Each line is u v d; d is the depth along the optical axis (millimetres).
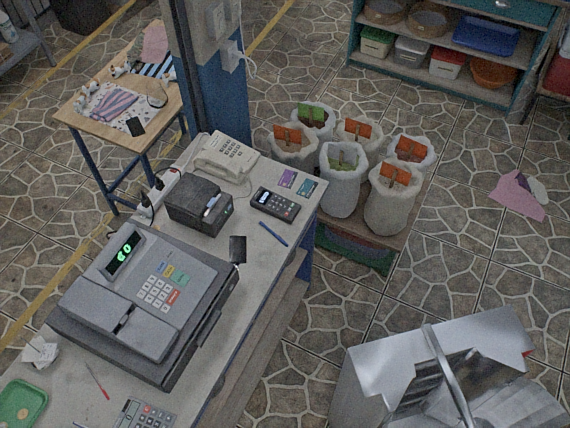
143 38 2464
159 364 1356
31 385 1405
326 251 2703
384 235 2316
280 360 2366
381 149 3118
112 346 1385
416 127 3224
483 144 3137
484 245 2719
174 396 1403
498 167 3030
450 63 3237
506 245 2718
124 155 3101
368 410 1542
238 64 2070
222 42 1969
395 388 1385
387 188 2127
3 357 2381
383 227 2258
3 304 2536
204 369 1446
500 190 2922
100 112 2149
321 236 2675
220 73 2050
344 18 3892
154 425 1344
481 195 2911
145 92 2258
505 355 1436
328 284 2590
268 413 2230
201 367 1449
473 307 2514
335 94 3403
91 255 2696
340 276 2616
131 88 2274
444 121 3253
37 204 2891
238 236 1691
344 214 2360
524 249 2703
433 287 2578
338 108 3326
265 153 3104
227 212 1701
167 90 2265
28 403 1391
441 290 2568
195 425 1515
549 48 3202
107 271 1395
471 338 1465
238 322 1527
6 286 2593
